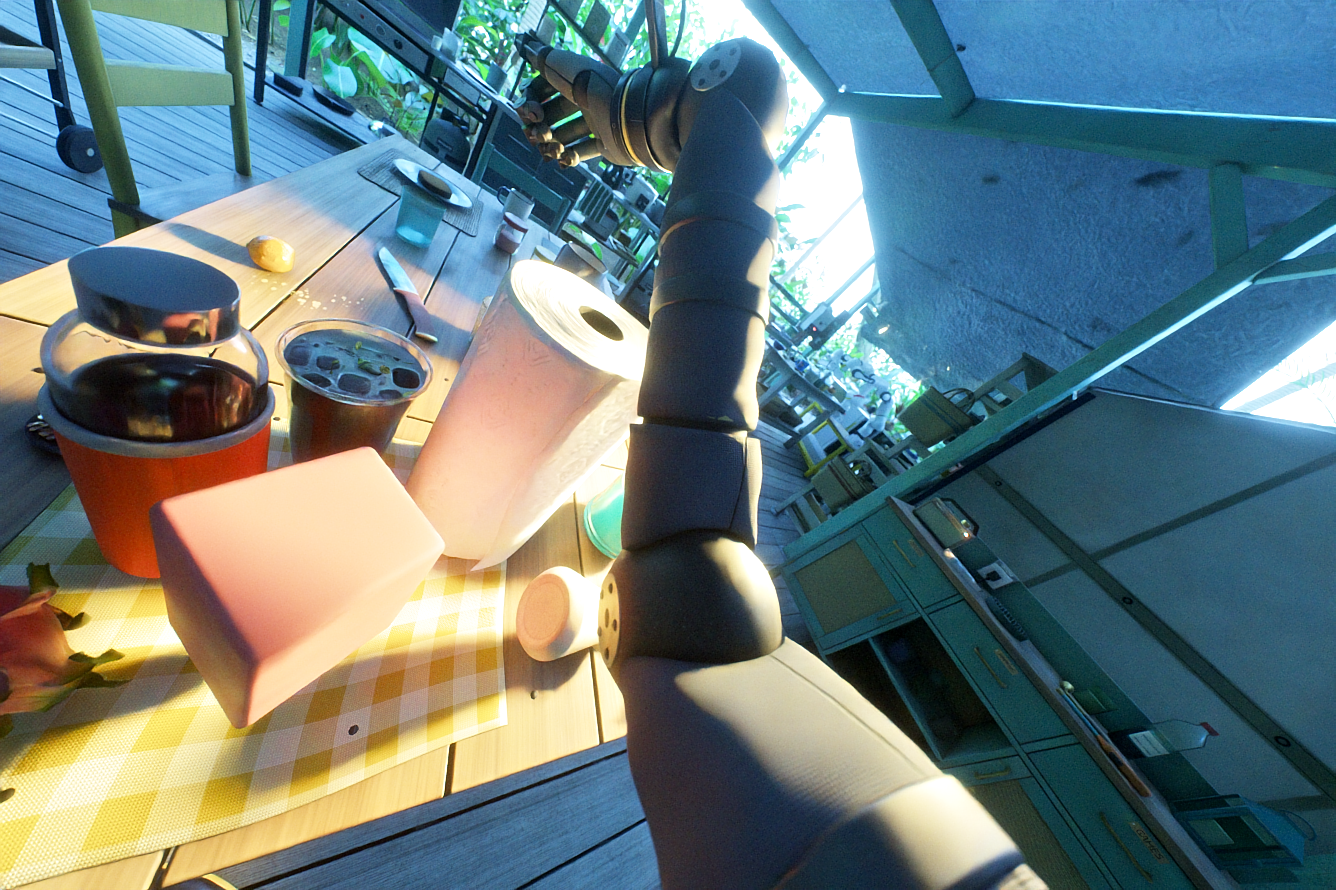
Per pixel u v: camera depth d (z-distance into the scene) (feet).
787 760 0.274
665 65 0.662
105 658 0.537
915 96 8.351
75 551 0.659
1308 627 3.406
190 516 0.411
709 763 0.288
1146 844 2.702
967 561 5.072
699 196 0.577
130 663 0.618
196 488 0.579
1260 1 3.316
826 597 5.230
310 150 6.503
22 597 0.502
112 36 5.114
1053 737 3.244
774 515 8.539
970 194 8.773
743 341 0.574
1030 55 5.533
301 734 0.689
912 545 4.588
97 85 1.769
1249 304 5.397
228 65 2.495
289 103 7.228
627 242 11.309
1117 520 4.584
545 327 0.680
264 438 0.644
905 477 6.171
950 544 4.750
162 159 4.192
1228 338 5.892
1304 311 4.912
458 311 2.041
